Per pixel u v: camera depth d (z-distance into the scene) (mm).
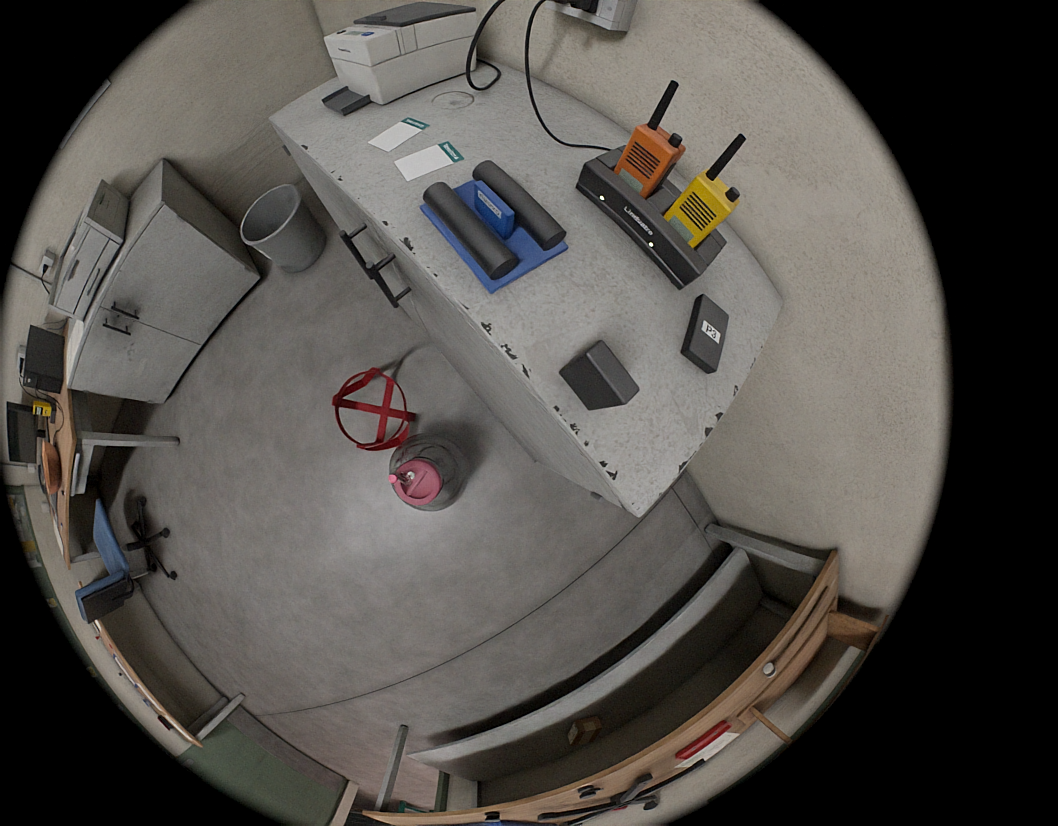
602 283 330
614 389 228
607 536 1044
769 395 476
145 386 891
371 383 1130
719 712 256
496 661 974
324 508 1072
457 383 1126
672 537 1032
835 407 292
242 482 1084
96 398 876
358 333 1155
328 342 1153
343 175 359
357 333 1156
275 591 1017
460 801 484
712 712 261
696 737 241
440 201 303
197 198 786
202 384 1143
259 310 1181
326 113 388
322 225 1229
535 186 349
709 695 553
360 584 1030
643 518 1049
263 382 1138
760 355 452
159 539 1030
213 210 936
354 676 955
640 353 319
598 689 758
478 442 1099
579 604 1007
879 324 136
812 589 312
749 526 791
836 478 320
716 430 745
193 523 1053
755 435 583
